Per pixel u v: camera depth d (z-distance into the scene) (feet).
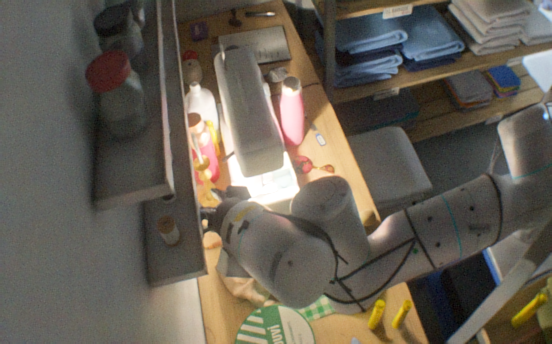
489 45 5.943
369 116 6.526
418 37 5.844
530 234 3.389
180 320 2.428
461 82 7.035
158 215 2.125
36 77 1.122
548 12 9.390
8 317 0.718
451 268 4.865
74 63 1.499
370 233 3.554
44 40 1.225
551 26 6.080
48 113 1.172
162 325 1.971
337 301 2.065
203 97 3.973
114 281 1.446
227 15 5.935
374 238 2.128
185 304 2.721
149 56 1.885
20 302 0.782
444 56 5.822
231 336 3.136
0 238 0.769
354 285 2.019
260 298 3.133
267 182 3.675
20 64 1.023
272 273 1.738
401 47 5.556
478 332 2.471
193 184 2.192
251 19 5.796
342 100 5.727
